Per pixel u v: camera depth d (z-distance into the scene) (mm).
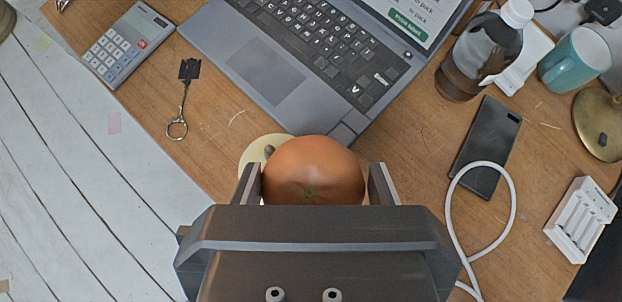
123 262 1095
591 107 451
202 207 1152
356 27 474
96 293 1061
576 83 424
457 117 458
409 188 431
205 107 457
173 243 1117
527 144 449
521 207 425
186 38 472
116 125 1226
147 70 473
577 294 409
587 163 443
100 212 1139
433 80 473
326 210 135
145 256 1102
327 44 468
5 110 1244
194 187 1170
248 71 455
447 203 419
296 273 111
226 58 461
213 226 127
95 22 498
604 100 455
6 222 1116
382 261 115
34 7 527
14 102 1254
